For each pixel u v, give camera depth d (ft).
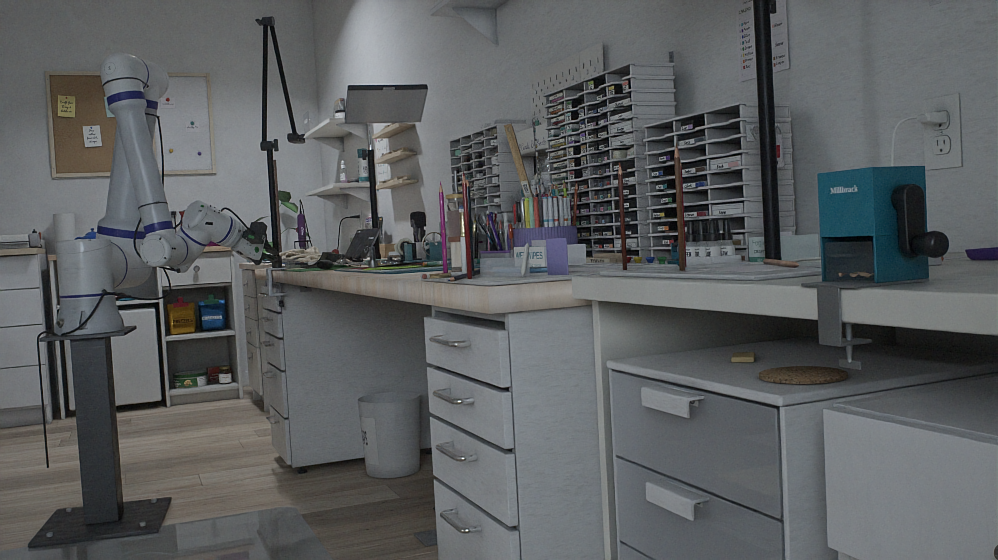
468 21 9.751
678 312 4.469
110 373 9.174
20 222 16.457
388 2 13.519
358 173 14.846
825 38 5.388
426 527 8.529
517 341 4.436
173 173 17.423
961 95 4.547
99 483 9.022
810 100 5.542
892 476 2.661
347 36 15.914
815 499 3.176
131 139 8.996
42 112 16.567
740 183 5.369
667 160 6.119
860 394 3.258
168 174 17.401
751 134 5.348
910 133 4.859
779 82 5.788
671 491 3.646
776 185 4.836
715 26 6.354
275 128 18.217
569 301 4.499
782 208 5.464
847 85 5.254
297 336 10.724
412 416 10.468
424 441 11.360
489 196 9.099
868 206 2.673
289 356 10.691
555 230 6.838
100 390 9.002
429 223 12.435
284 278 9.652
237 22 17.893
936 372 3.403
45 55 16.569
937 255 2.569
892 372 3.449
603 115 6.981
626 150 6.703
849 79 5.236
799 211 5.700
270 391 11.571
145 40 17.236
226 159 17.857
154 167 9.086
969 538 2.423
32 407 14.907
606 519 4.353
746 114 5.350
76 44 16.769
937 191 4.724
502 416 4.428
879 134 5.059
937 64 4.667
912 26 4.796
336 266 9.607
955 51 4.561
